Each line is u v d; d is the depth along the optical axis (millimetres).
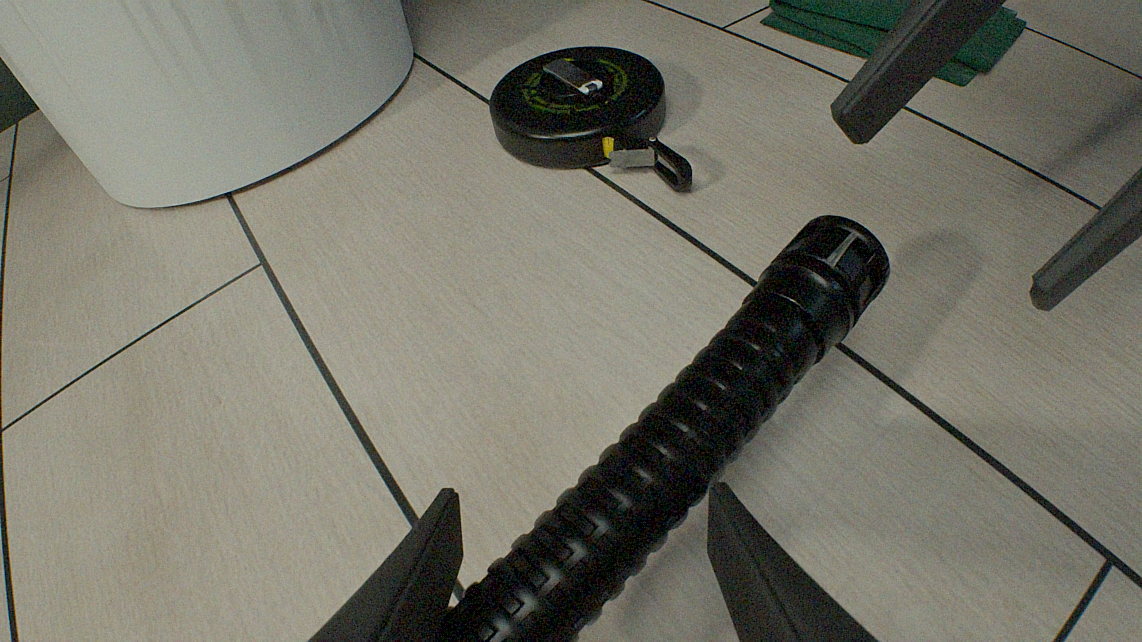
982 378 225
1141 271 244
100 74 296
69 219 401
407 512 225
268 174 374
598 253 297
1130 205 97
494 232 317
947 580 181
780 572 105
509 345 269
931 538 191
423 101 416
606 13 467
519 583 131
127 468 254
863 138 152
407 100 421
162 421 268
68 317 329
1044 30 387
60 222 401
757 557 113
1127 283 241
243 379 278
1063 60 360
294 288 313
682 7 458
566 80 345
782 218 295
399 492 231
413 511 225
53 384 295
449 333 278
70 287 347
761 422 161
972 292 252
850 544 195
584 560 134
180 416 269
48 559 228
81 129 329
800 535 200
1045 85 343
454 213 332
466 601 133
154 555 225
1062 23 392
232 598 211
